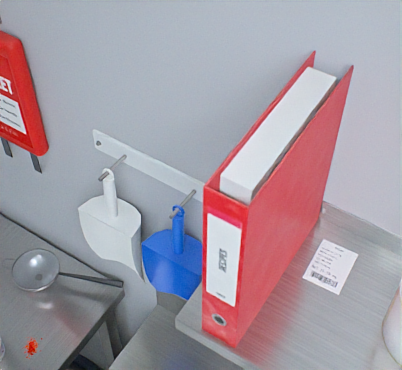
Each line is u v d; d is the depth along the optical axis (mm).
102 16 1019
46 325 1568
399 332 846
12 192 1702
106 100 1169
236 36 887
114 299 1615
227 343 899
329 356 888
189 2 894
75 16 1058
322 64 835
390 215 951
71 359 1537
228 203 668
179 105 1059
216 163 1108
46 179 1531
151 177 1258
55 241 1760
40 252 1669
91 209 1305
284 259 937
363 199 960
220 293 811
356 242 1010
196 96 1020
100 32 1049
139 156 1216
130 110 1147
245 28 868
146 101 1103
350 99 848
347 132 889
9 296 1620
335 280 964
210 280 803
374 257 992
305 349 895
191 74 992
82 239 1647
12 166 1592
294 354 890
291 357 887
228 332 874
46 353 1522
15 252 1705
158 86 1057
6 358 1514
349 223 1010
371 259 989
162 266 1355
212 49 930
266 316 927
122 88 1117
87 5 1022
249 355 889
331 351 893
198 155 1122
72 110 1258
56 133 1355
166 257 1230
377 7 736
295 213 867
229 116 1007
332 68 830
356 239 1013
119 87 1120
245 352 892
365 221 987
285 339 904
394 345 870
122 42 1034
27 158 1514
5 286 1638
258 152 717
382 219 966
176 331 1558
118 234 1411
